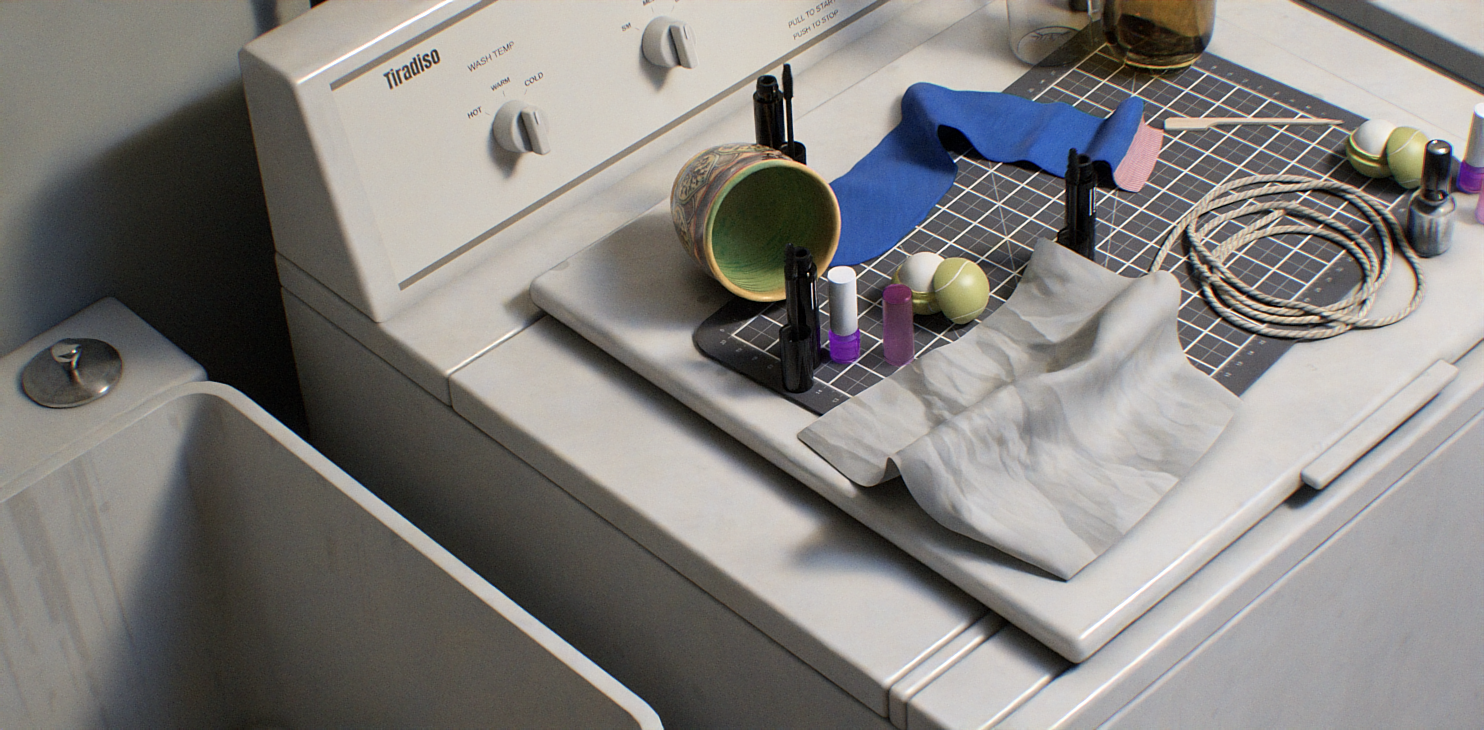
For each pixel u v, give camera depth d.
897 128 1.961
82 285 2.002
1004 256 1.850
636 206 1.957
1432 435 1.757
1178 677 1.660
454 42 1.868
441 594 1.804
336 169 1.832
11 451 1.892
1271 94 1.965
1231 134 1.933
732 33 2.014
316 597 1.950
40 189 1.936
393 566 1.838
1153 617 1.642
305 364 1.994
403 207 1.871
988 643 1.635
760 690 1.728
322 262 1.891
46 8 1.869
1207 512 1.668
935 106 1.931
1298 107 1.952
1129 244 1.852
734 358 1.791
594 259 1.878
